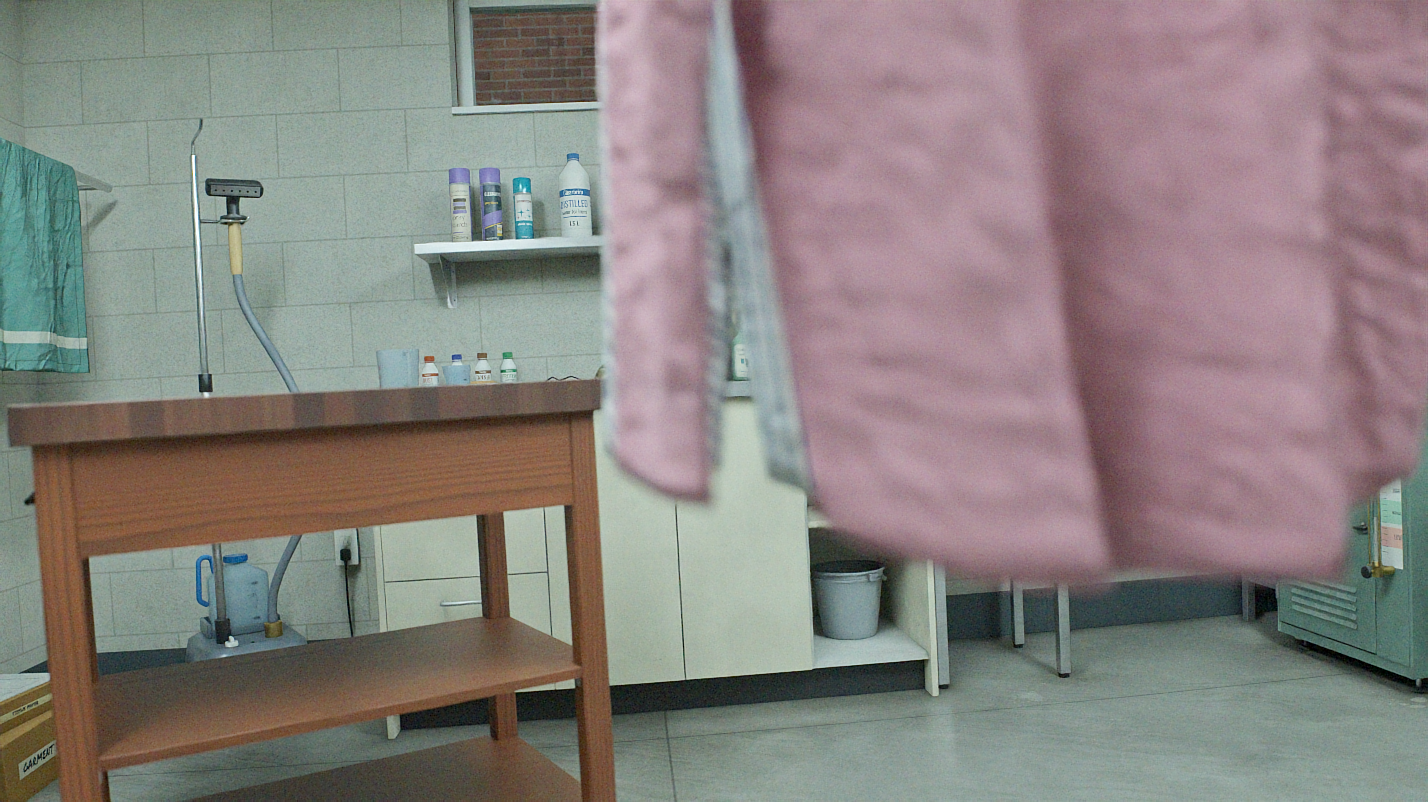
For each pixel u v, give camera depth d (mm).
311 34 3185
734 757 2430
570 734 2658
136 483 1449
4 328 2484
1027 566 450
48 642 1386
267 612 2826
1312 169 460
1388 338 553
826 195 487
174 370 3167
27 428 1354
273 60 3176
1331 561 453
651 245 496
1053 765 2259
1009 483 451
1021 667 3036
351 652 1998
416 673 1820
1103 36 517
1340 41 544
